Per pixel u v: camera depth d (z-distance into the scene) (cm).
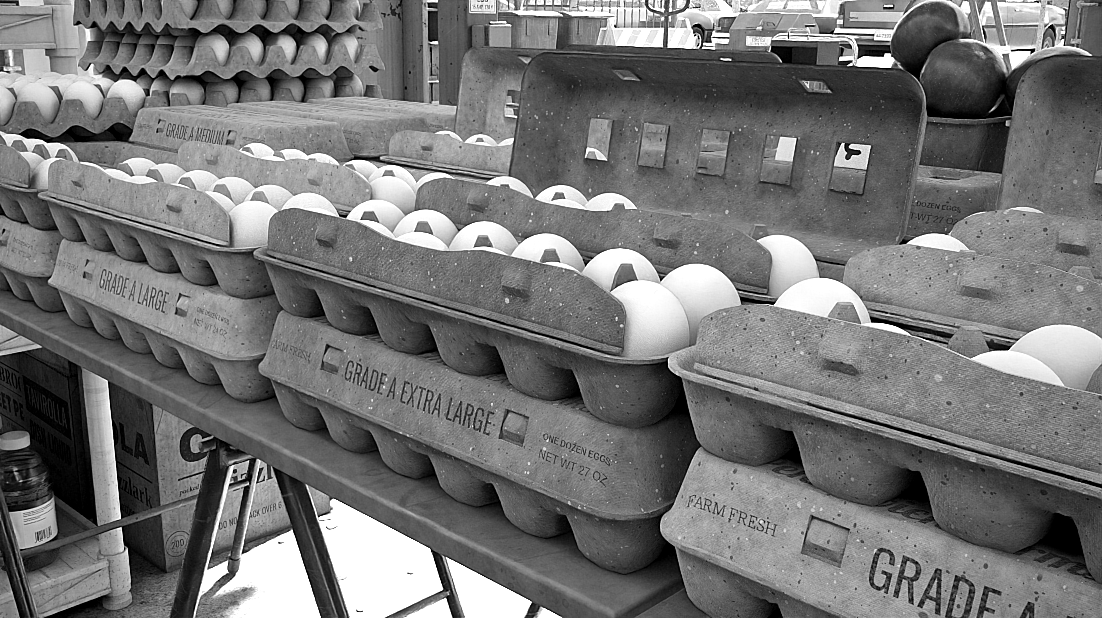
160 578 195.8
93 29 418.2
